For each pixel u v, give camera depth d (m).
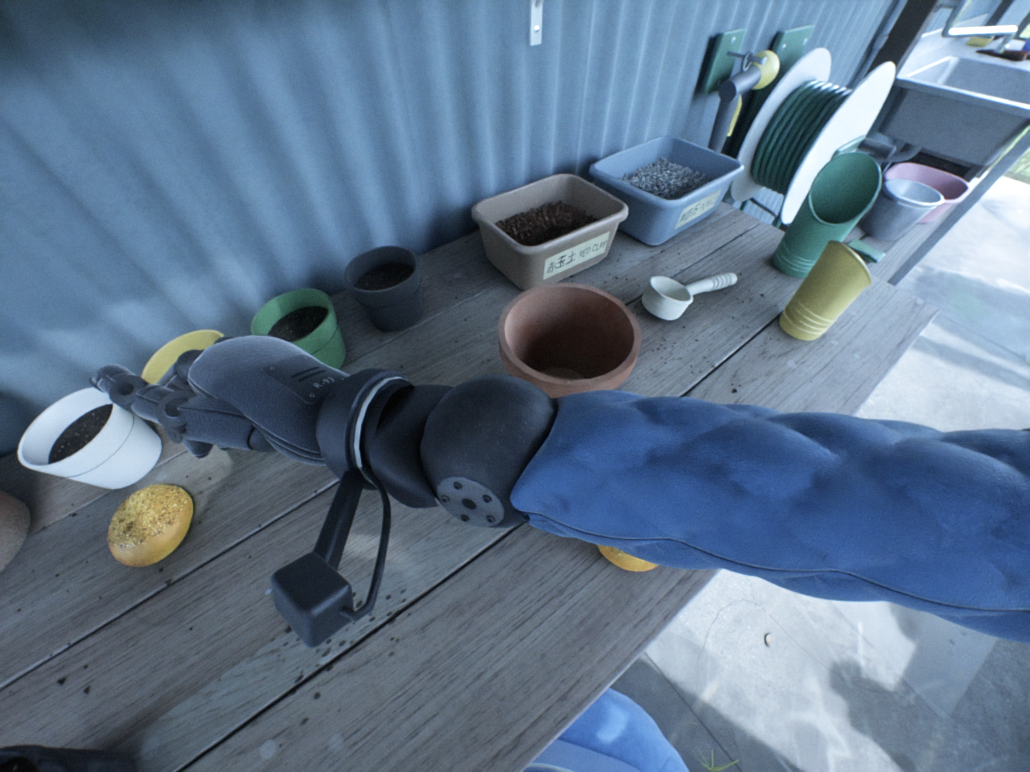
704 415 0.137
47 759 0.193
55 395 0.408
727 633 0.915
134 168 0.335
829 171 0.453
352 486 0.171
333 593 0.119
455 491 0.156
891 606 0.920
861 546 0.106
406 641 0.285
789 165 0.800
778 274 0.523
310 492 0.361
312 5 0.330
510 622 0.290
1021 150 0.966
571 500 0.141
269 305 0.417
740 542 0.120
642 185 0.589
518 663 0.273
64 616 0.299
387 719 0.255
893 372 1.367
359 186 0.469
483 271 0.549
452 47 0.436
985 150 1.039
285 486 0.365
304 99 0.386
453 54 0.442
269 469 0.377
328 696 0.264
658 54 0.605
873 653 0.865
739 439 0.125
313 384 0.204
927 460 0.107
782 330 0.458
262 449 0.198
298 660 0.278
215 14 0.301
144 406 0.192
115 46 0.284
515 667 0.272
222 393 0.192
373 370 0.199
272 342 0.229
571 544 0.323
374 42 0.377
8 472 0.386
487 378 0.177
